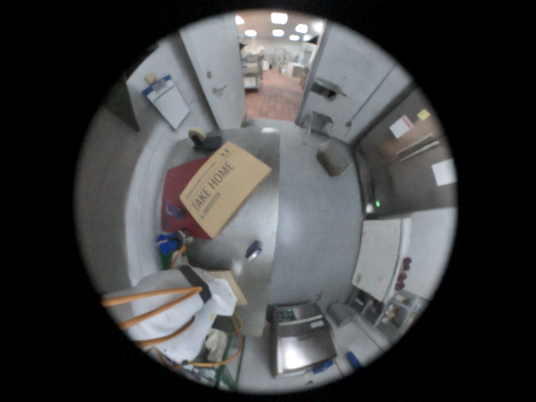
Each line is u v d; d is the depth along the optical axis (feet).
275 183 1.129
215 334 0.783
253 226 1.047
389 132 1.227
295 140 4.590
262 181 1.111
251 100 5.426
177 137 1.264
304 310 2.325
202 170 1.005
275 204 1.091
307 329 1.251
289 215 3.946
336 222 3.921
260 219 1.061
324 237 3.806
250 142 1.222
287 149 4.459
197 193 0.958
